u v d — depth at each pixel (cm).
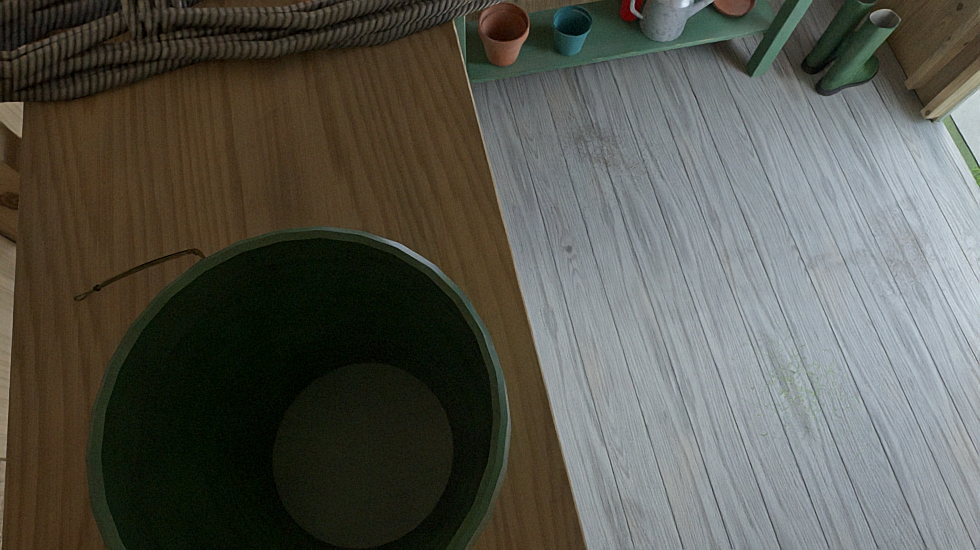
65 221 45.9
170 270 44.6
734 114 243.0
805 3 213.8
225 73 50.6
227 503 33.4
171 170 47.4
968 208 229.1
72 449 40.2
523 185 231.4
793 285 218.0
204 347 31.9
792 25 223.6
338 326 37.3
